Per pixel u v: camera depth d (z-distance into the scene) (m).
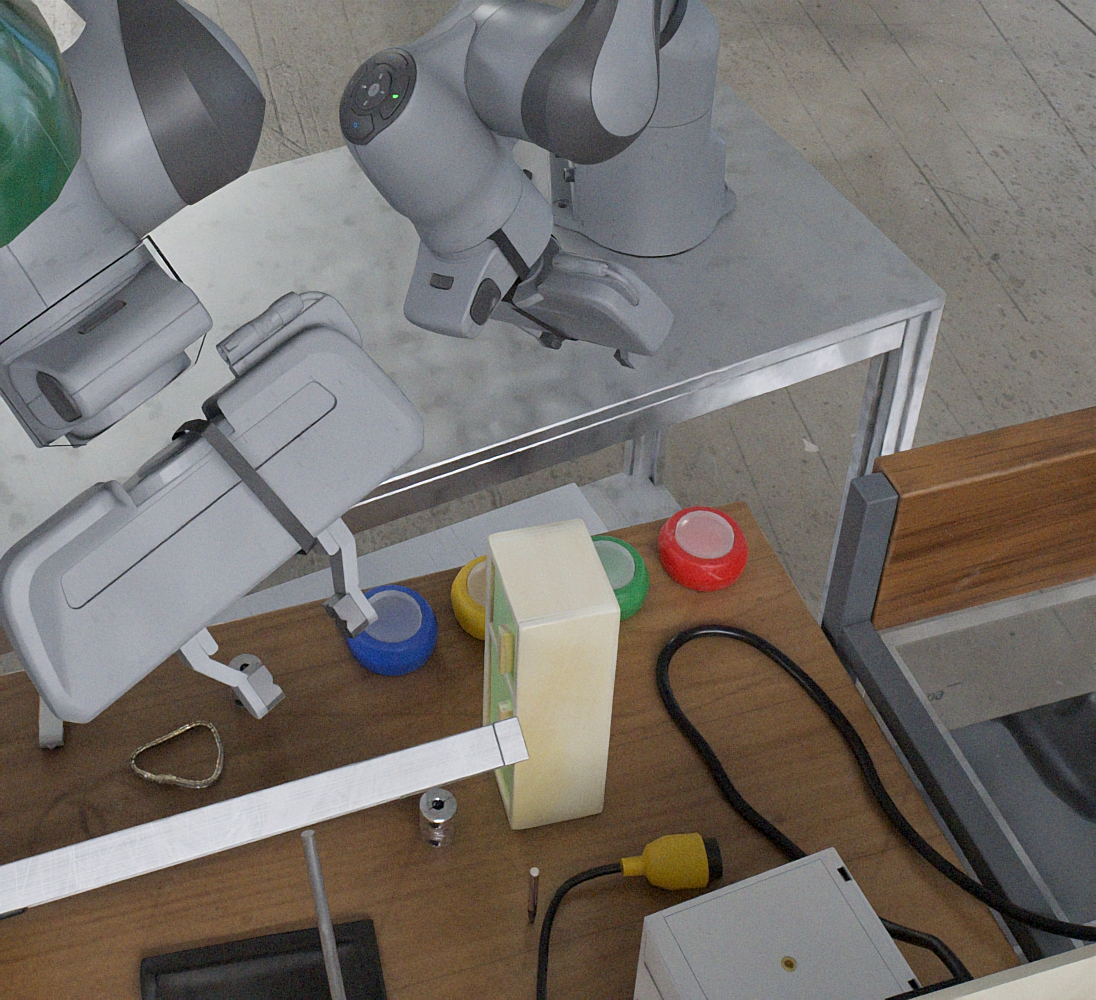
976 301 2.798
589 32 1.159
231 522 0.756
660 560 1.376
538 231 1.261
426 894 1.163
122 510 0.740
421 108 1.182
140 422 1.534
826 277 1.664
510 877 1.172
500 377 1.567
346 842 1.195
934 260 2.880
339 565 0.779
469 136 1.209
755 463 2.533
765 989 1.001
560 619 1.082
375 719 1.273
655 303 1.269
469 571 1.343
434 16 3.514
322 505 0.768
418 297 1.273
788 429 2.585
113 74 0.822
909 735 1.230
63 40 3.478
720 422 2.600
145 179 0.825
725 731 1.257
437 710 1.277
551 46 1.169
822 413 2.610
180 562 0.746
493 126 1.238
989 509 1.269
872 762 1.225
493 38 1.214
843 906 1.040
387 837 1.197
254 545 0.756
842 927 1.029
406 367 1.580
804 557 2.394
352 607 0.772
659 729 1.260
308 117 3.247
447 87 1.207
